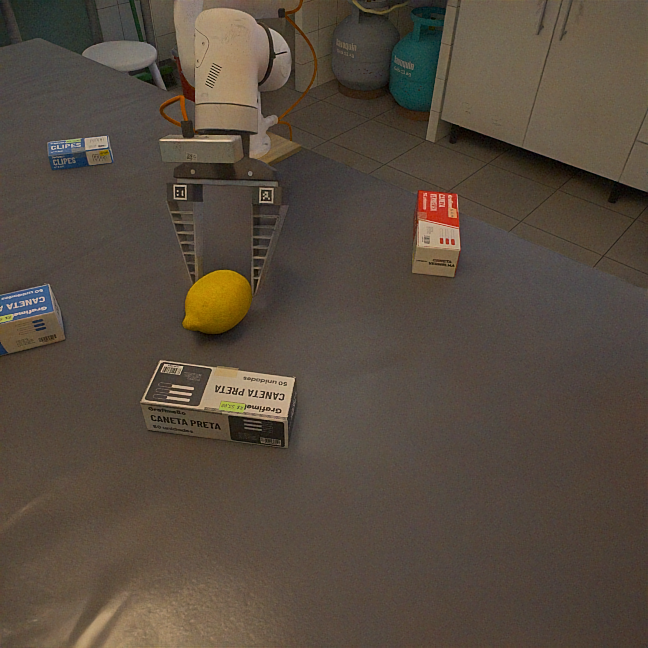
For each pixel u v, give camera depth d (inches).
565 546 22.05
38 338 28.47
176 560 21.25
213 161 25.78
